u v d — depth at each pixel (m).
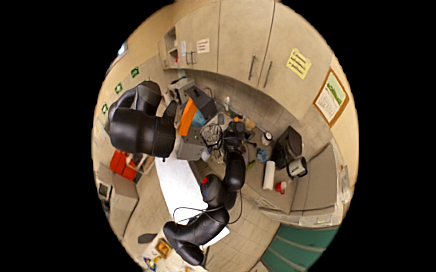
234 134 0.605
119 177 0.572
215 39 0.287
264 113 0.796
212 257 0.697
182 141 0.179
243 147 0.772
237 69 0.388
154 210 1.004
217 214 0.242
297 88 0.237
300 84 0.212
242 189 1.099
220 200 0.291
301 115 0.297
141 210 0.869
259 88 0.391
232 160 0.402
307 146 0.584
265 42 0.186
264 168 0.735
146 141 0.107
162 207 1.093
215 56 0.389
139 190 1.084
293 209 0.500
